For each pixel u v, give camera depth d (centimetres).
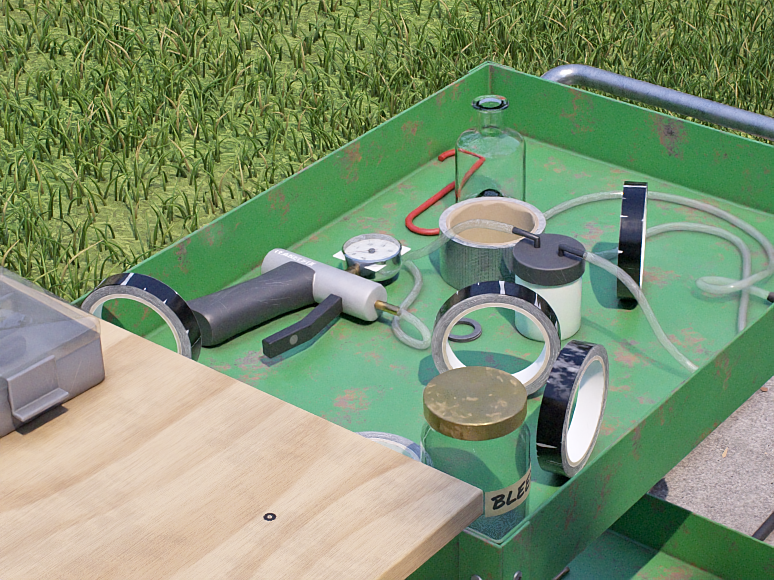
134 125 320.5
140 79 342.0
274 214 168.8
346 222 176.2
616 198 178.7
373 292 158.9
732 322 159.2
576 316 157.2
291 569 103.3
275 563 103.8
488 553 124.2
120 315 156.5
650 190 179.9
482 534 124.4
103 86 336.2
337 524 106.6
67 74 343.8
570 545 132.1
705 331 158.1
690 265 167.6
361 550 104.5
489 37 348.7
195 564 103.9
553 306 155.3
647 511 202.0
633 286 158.2
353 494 108.9
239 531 106.3
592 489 132.1
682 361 154.3
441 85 334.2
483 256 162.0
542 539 128.3
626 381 152.1
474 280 163.5
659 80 331.6
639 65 344.2
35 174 314.1
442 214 167.0
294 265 162.5
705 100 182.4
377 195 180.5
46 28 366.2
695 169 178.3
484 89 190.0
